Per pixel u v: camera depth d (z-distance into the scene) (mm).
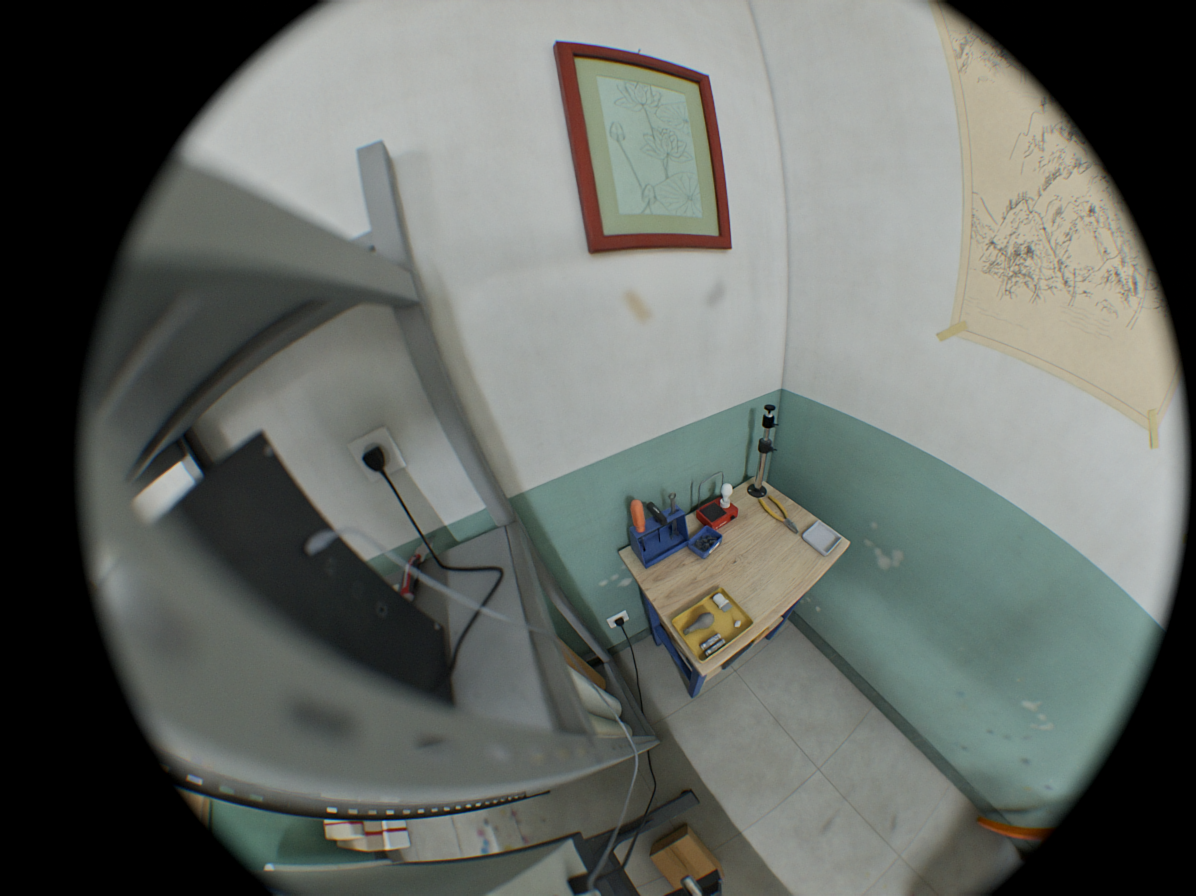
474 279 328
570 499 617
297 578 119
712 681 1003
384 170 151
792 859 297
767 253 535
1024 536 230
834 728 682
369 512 394
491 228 298
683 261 465
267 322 101
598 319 455
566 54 145
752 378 718
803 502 886
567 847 173
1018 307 159
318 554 153
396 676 176
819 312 573
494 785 65
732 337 615
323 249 70
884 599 636
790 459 880
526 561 429
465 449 403
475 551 454
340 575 172
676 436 680
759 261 538
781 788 554
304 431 273
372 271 135
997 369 240
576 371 485
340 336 257
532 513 584
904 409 468
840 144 269
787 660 997
